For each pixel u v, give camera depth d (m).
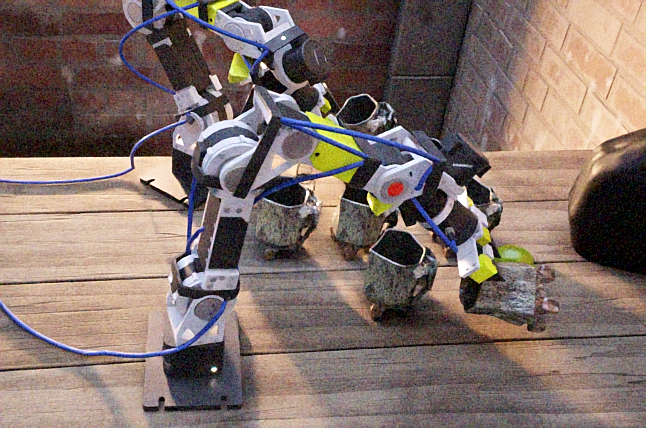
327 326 1.220
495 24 2.497
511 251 1.315
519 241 1.430
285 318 1.226
